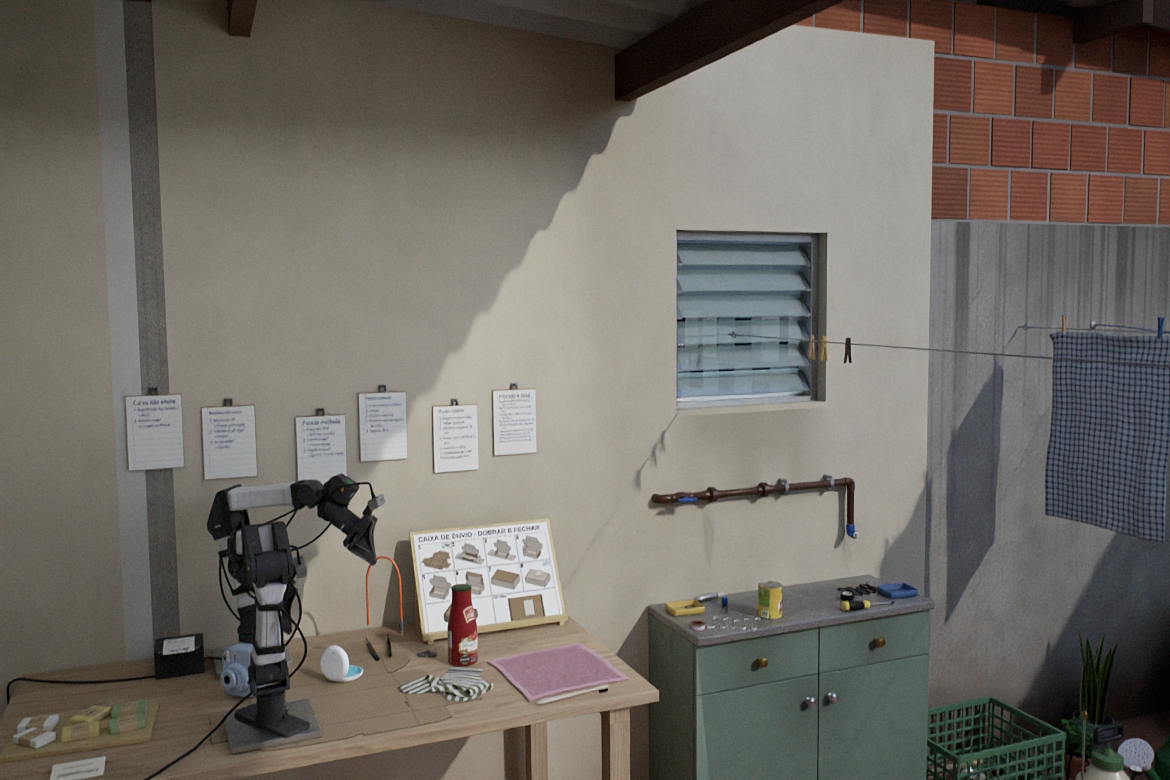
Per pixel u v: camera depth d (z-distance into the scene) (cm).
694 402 327.1
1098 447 341.0
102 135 250.6
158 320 258.7
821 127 332.2
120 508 258.5
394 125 278.2
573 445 306.2
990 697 377.0
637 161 307.4
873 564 354.0
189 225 259.8
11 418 247.4
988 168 365.2
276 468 272.8
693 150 314.6
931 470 361.0
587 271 303.7
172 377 260.9
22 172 244.5
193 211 260.0
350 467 280.5
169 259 258.6
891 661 318.3
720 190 319.3
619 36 290.7
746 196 323.2
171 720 222.9
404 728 217.2
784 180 328.2
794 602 320.5
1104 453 338.7
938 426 360.8
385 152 277.8
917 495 359.4
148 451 259.4
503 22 279.4
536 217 296.2
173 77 255.8
